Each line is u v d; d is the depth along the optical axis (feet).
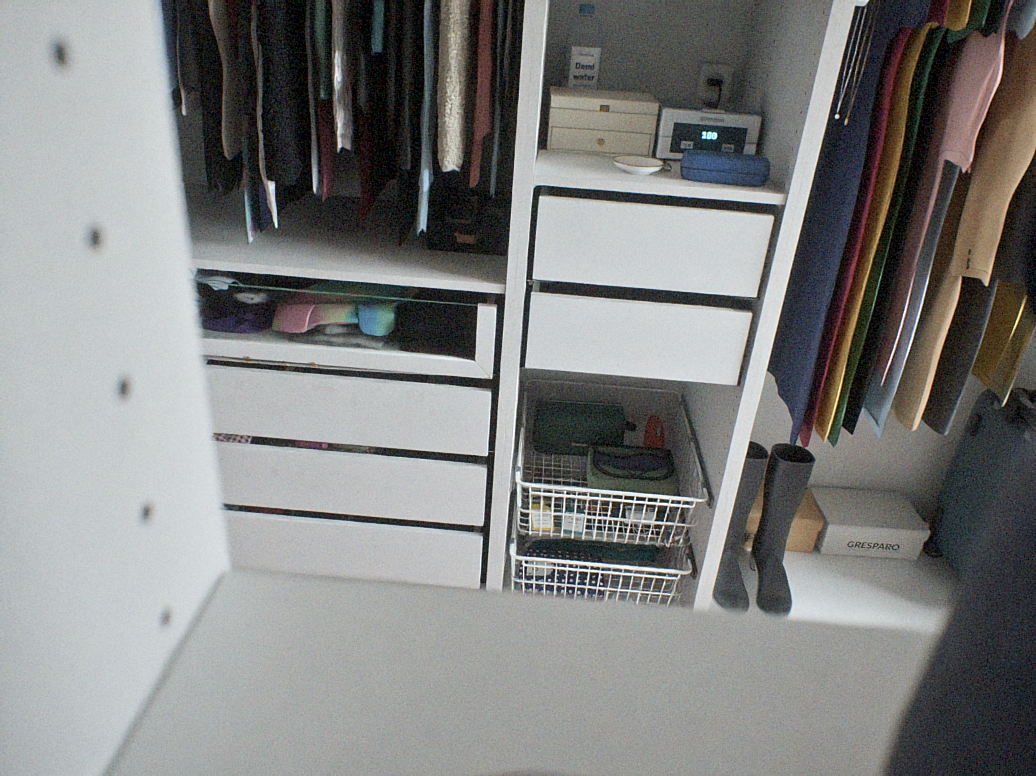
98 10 0.466
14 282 0.411
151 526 0.589
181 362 0.617
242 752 0.570
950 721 0.419
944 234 5.203
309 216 6.067
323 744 0.580
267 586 0.721
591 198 6.457
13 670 0.438
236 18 4.852
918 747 0.449
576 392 7.427
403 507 5.878
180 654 0.645
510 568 6.865
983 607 0.399
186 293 0.615
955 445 7.472
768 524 6.733
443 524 6.702
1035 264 0.422
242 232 5.607
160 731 0.580
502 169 6.497
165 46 4.689
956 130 4.711
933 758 0.433
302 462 5.738
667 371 5.253
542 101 6.009
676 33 5.954
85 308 0.479
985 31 4.302
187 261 0.612
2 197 0.397
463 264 5.320
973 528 6.663
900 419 5.622
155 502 0.593
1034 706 0.355
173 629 0.644
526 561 6.623
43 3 0.416
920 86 4.885
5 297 0.405
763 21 5.556
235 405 5.543
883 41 4.754
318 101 4.908
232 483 5.860
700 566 6.047
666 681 0.654
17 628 0.439
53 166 0.436
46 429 0.450
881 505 7.477
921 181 5.091
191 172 6.649
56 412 0.458
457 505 5.843
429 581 6.201
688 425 6.707
